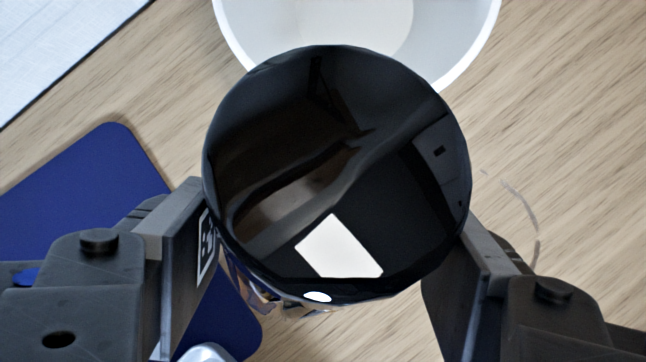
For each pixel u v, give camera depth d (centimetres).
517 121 33.4
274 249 8.4
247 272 8.9
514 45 33.4
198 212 9.1
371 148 9.2
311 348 33.8
